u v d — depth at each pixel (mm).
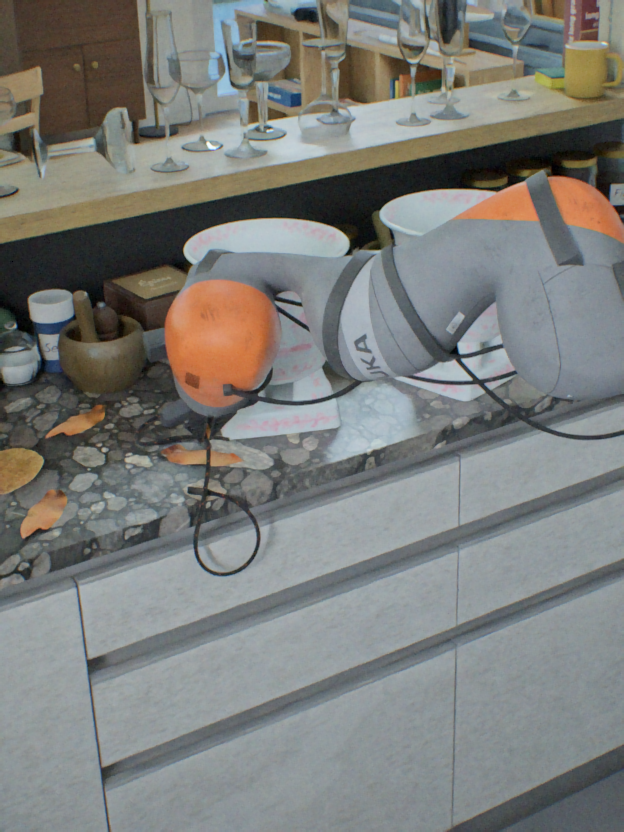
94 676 1780
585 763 2514
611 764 2560
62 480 1809
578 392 1318
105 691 1788
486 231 1347
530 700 2275
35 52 6379
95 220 2052
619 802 2504
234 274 1513
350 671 2085
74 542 1665
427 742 2172
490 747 2264
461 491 2005
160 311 2142
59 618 1707
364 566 2019
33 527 1693
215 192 2144
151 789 1895
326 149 2257
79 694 1767
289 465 1829
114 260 2268
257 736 1966
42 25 6349
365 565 2020
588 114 2497
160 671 1825
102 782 1859
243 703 1927
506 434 2034
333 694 2020
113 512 1729
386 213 1999
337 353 1409
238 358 1454
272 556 1856
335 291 1398
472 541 2058
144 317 2136
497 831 2445
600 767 2544
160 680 1831
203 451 1862
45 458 1868
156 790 1900
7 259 2166
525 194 1342
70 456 1871
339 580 2000
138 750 1856
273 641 1914
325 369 2111
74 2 6390
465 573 2075
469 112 2461
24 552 1647
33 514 1720
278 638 1917
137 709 1828
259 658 1912
